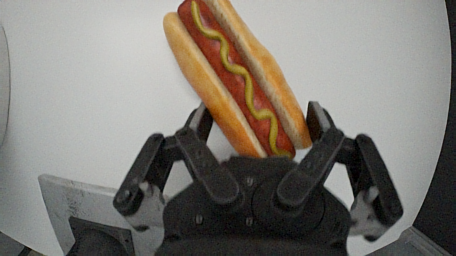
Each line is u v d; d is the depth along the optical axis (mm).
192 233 66
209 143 178
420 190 266
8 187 154
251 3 156
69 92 150
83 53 144
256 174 87
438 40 198
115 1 139
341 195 216
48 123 151
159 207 84
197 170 86
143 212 82
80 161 164
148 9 146
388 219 54
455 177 202
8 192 155
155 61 157
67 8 130
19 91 137
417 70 199
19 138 147
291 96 134
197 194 82
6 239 371
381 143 211
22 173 155
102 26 142
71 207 159
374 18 173
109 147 166
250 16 159
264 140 138
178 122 170
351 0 165
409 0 174
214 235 65
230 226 68
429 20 186
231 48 123
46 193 152
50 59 139
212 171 84
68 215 160
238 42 121
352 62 181
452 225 175
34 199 164
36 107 145
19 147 149
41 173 159
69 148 160
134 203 81
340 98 187
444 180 233
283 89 130
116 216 167
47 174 159
